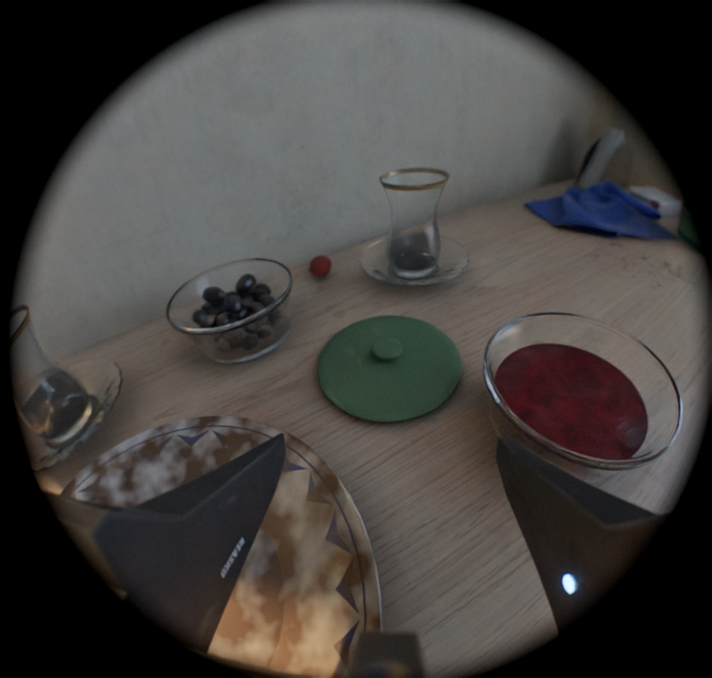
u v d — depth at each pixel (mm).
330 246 395
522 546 135
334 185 352
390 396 200
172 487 166
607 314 250
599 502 68
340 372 220
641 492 142
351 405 199
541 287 287
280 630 115
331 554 129
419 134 366
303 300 307
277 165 309
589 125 513
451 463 171
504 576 127
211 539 76
